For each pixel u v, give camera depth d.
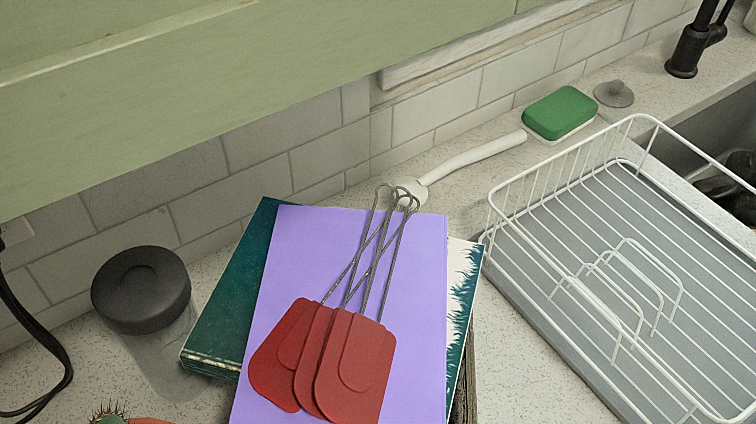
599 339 0.749
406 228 0.632
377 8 0.282
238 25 0.247
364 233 0.610
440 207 0.881
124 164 0.259
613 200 0.891
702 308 0.778
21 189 0.239
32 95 0.219
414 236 0.625
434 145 0.956
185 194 0.733
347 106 0.792
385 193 0.897
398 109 0.853
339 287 0.586
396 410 0.511
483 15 0.326
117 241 0.720
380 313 0.555
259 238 0.635
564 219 0.867
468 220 0.867
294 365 0.525
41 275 0.689
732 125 1.197
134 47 0.229
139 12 0.229
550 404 0.698
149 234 0.741
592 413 0.692
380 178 0.916
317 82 0.290
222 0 0.244
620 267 0.816
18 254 0.655
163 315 0.560
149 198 0.706
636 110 1.019
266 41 0.260
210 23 0.240
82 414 0.685
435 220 0.639
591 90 1.050
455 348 0.559
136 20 0.231
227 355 0.551
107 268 0.582
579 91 1.003
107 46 0.224
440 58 0.831
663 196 0.896
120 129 0.247
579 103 0.984
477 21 0.326
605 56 1.075
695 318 0.769
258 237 0.635
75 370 0.717
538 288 0.769
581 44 1.008
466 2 0.312
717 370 0.725
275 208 0.659
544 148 0.960
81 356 0.729
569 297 0.786
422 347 0.548
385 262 0.605
